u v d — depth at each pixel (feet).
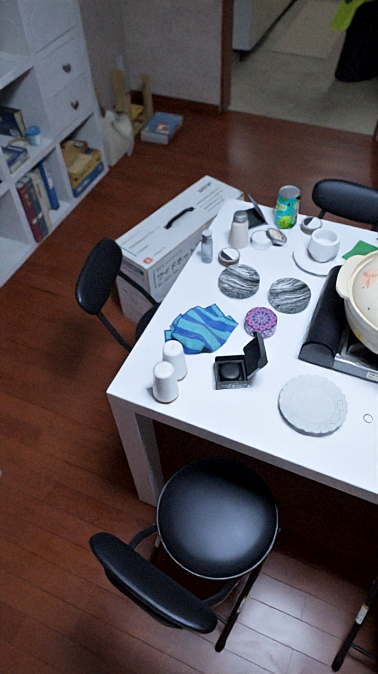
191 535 3.828
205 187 6.915
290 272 4.455
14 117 7.577
